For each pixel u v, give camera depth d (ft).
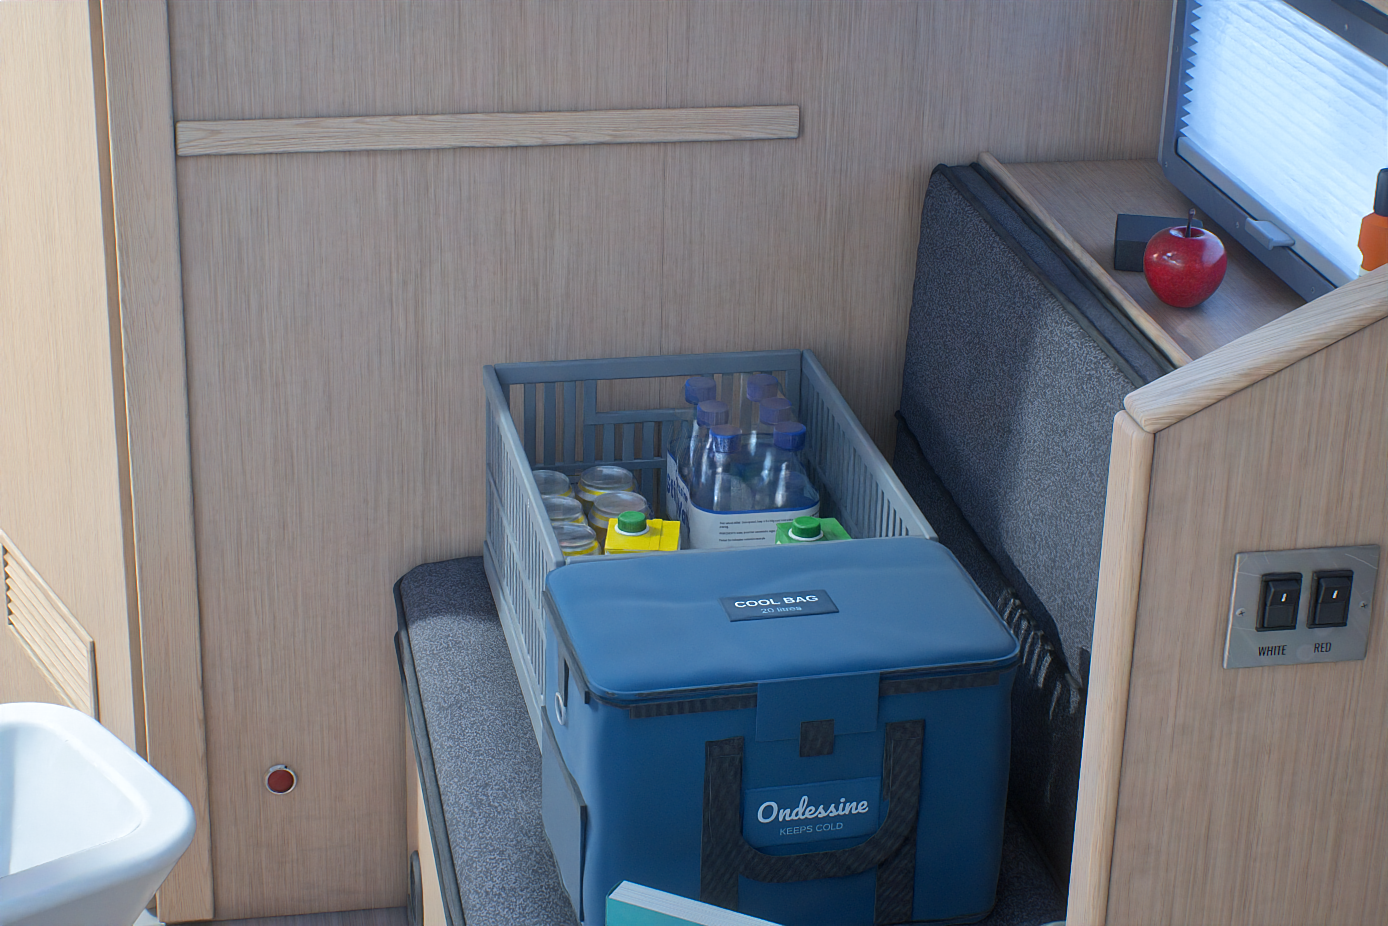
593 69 9.023
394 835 10.050
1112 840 3.705
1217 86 8.765
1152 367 7.534
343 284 9.162
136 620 9.589
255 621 9.600
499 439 8.889
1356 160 7.749
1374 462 3.548
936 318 9.086
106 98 8.835
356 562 9.581
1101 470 7.544
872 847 7.188
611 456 9.333
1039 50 9.284
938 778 7.193
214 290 9.087
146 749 9.801
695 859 7.124
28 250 9.801
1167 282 7.986
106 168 8.922
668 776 6.999
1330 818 3.764
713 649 7.068
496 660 8.807
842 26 9.122
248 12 8.737
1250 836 3.751
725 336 9.494
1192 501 3.521
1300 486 3.542
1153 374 7.489
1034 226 8.641
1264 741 3.692
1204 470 3.506
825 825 7.155
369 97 8.922
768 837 7.127
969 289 8.752
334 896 10.107
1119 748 3.643
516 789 8.042
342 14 8.796
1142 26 9.318
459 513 9.578
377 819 10.010
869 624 7.229
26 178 9.655
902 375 9.680
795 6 9.064
